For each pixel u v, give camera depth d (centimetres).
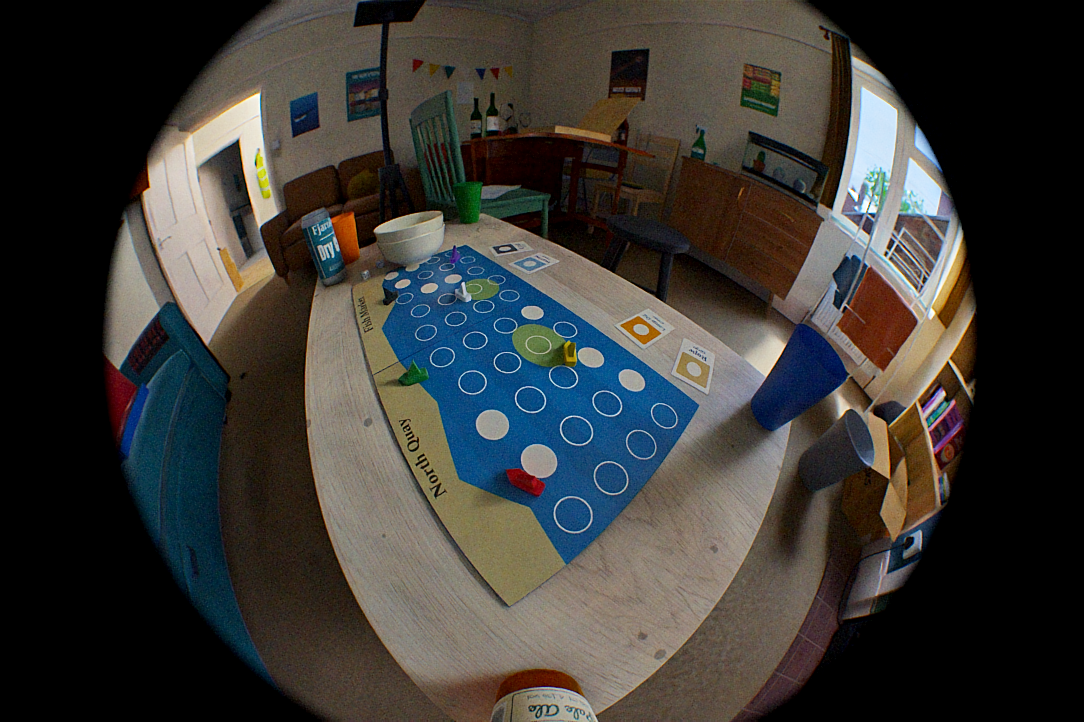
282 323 95.0
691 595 10.2
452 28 96.7
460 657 6.9
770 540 35.8
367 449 18.8
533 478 15.9
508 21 112.0
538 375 26.5
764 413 20.9
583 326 32.8
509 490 17.6
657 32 71.2
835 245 74.1
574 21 100.7
